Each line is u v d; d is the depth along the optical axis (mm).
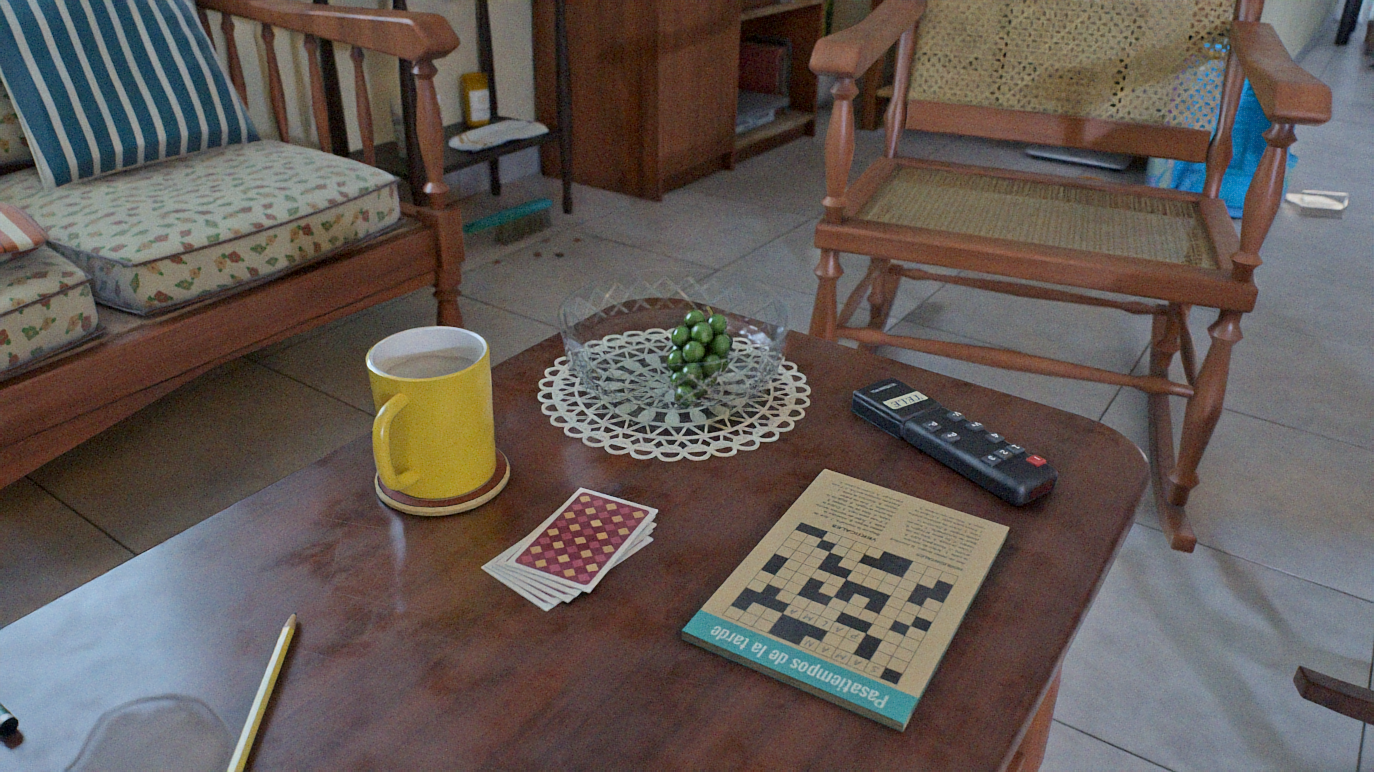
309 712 532
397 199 1609
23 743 508
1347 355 1940
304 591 619
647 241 2434
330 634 586
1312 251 2448
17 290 1169
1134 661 1201
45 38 1457
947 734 525
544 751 513
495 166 2688
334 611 603
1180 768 1059
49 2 1465
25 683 545
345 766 502
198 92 1600
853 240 1344
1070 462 758
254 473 1537
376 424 629
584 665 567
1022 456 727
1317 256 2419
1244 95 2423
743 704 543
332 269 1496
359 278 1543
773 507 703
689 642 584
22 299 1163
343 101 2309
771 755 512
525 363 890
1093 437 790
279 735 518
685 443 776
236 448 1599
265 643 578
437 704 540
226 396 1746
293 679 553
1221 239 1354
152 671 556
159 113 1556
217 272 1360
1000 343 1965
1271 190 1140
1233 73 1509
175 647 573
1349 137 3468
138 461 1561
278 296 1431
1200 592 1314
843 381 867
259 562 642
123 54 1534
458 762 505
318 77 1704
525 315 2054
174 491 1491
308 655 570
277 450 1596
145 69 1554
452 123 2601
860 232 1337
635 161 2678
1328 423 1706
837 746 518
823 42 1242
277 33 2121
